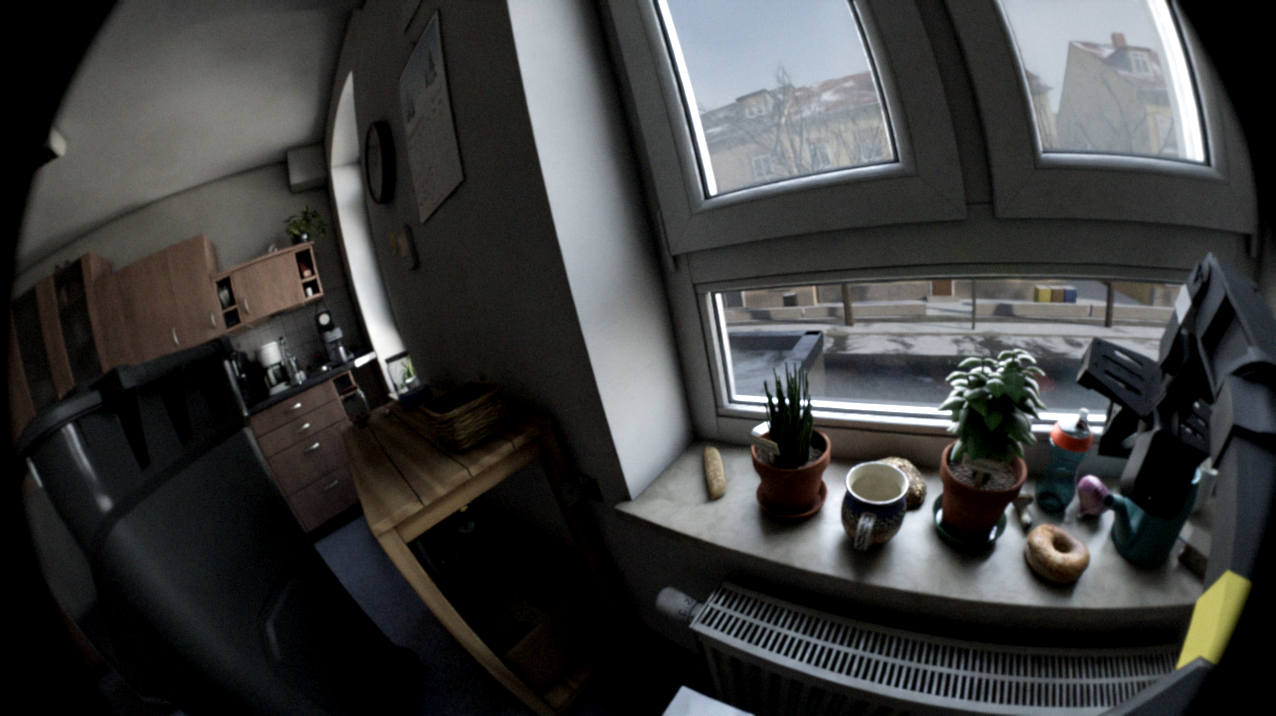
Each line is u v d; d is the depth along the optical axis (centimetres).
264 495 53.1
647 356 65.3
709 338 67.8
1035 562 22.9
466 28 43.3
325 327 186.3
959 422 31.1
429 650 89.3
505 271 60.6
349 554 142.4
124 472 16.0
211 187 113.2
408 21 52.9
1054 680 13.9
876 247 42.9
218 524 35.6
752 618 42.4
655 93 50.9
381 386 237.1
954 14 20.6
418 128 63.6
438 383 115.4
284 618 41.9
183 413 31.3
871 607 38.0
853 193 40.3
